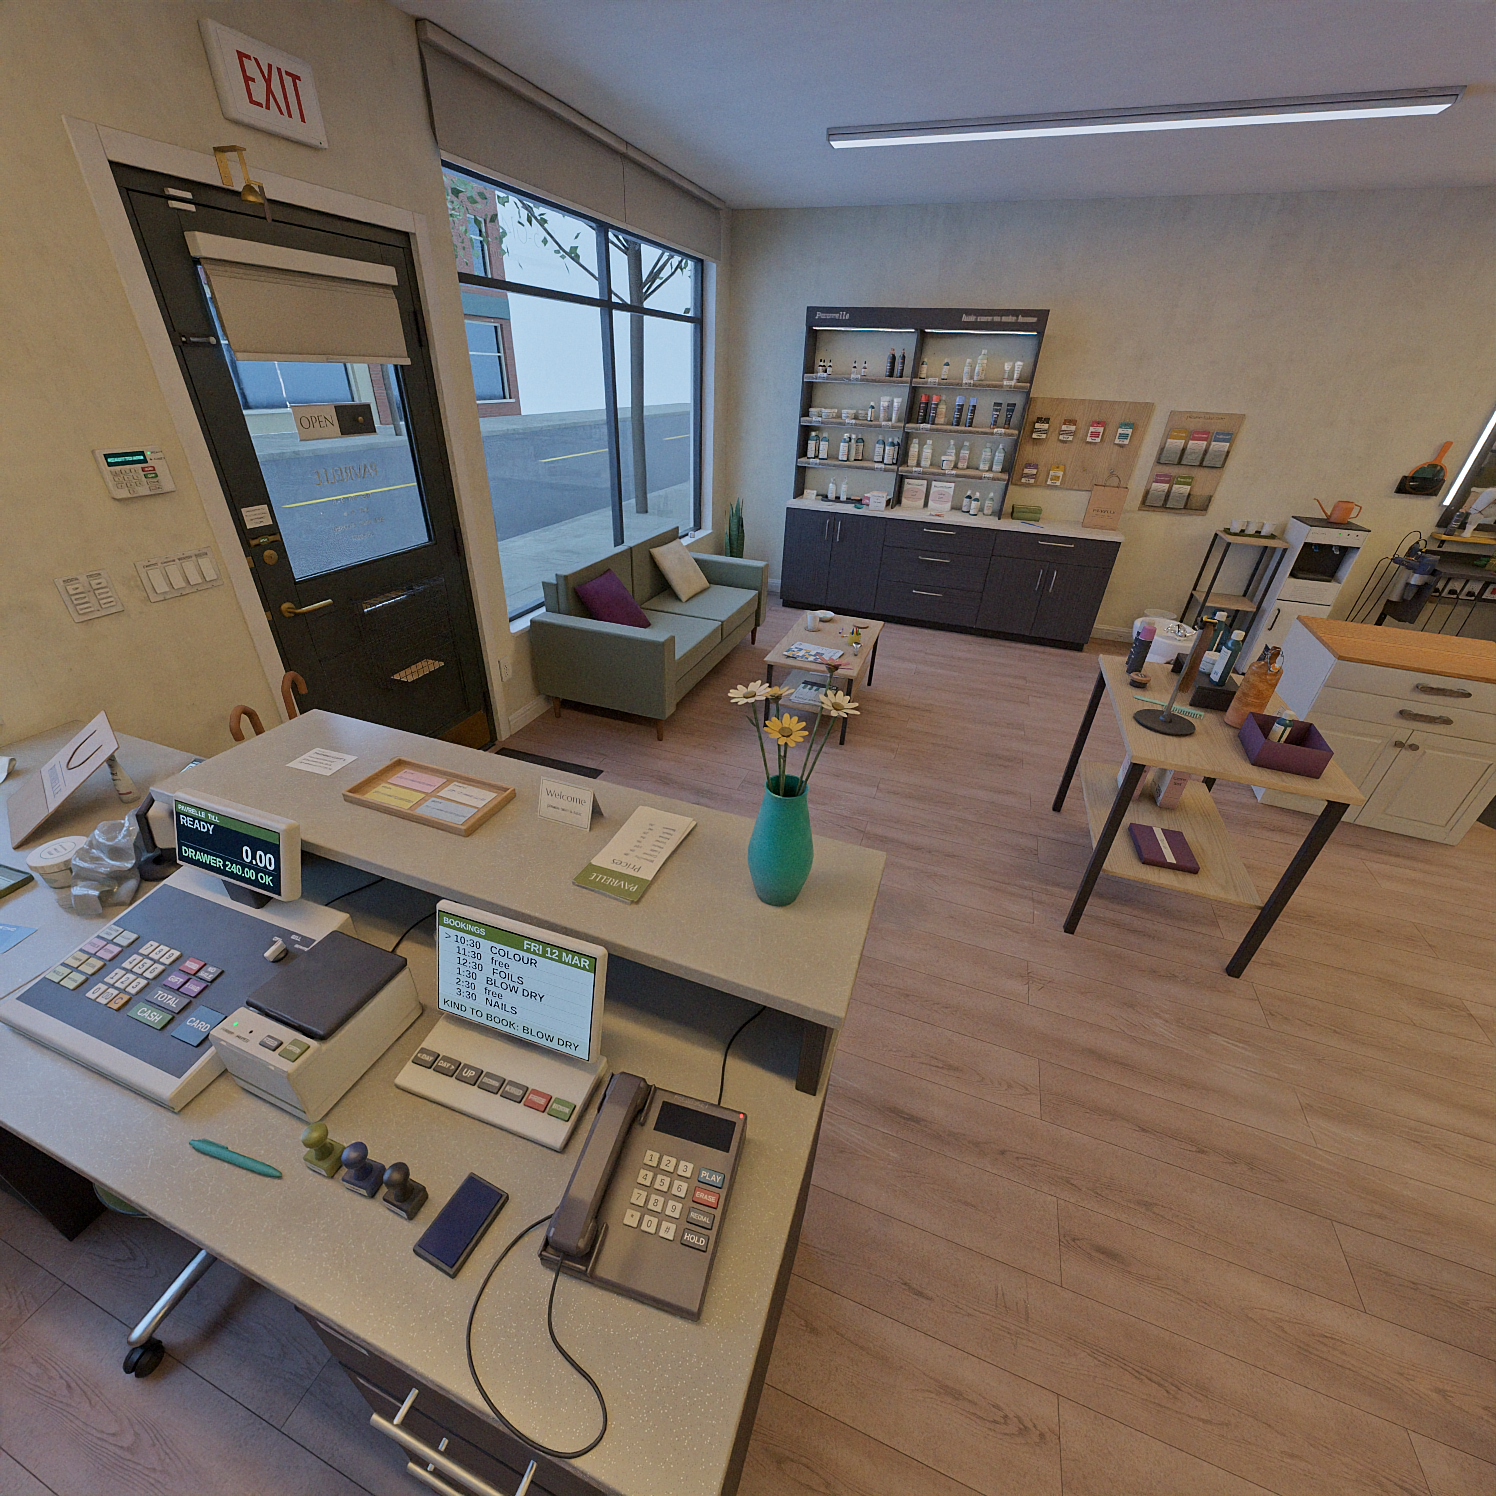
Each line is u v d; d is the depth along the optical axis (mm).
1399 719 2819
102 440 1660
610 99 2809
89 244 1562
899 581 5072
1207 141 3005
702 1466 592
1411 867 2806
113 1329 1342
